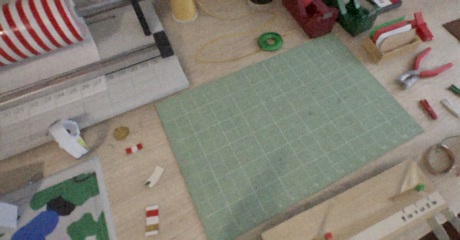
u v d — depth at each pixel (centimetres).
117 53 59.1
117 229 43.3
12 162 49.0
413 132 51.3
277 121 52.6
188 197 45.7
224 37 64.3
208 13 68.6
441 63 60.1
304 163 48.3
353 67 59.3
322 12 58.8
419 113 53.7
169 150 50.0
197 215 44.3
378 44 59.3
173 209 44.8
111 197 45.8
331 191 46.1
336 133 51.3
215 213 44.1
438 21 66.8
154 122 53.0
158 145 50.5
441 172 47.7
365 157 48.9
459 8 69.1
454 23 66.0
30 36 48.3
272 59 60.5
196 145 50.2
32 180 47.3
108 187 46.7
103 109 51.9
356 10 65.0
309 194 45.6
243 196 45.5
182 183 46.9
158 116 53.7
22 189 46.5
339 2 63.2
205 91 56.3
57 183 47.0
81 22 53.5
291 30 65.5
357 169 48.1
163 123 52.5
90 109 52.0
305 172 47.5
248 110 53.9
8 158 49.4
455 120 52.9
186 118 53.1
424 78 58.1
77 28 50.7
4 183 47.1
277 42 62.0
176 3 62.5
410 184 44.3
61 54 58.0
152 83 55.0
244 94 55.8
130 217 44.2
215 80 57.7
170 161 49.0
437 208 42.3
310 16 66.4
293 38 64.1
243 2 70.7
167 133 51.4
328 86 56.7
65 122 46.7
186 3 62.9
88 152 47.8
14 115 51.3
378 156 48.9
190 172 47.6
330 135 51.1
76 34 51.5
